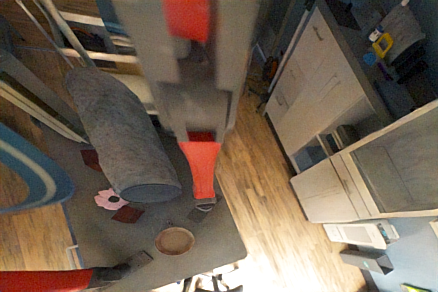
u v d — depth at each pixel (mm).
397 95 758
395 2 782
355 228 1225
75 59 1198
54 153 397
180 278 419
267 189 1462
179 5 79
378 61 815
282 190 1512
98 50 729
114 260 385
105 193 396
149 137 318
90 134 289
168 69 86
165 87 97
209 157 182
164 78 90
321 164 1066
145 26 69
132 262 386
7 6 1136
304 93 1090
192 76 98
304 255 1422
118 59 765
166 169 315
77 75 276
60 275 214
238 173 1406
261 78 1680
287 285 1307
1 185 909
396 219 1124
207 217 478
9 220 886
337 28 771
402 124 631
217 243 470
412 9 744
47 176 139
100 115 273
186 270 428
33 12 1182
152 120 495
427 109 559
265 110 1579
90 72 283
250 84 1702
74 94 280
